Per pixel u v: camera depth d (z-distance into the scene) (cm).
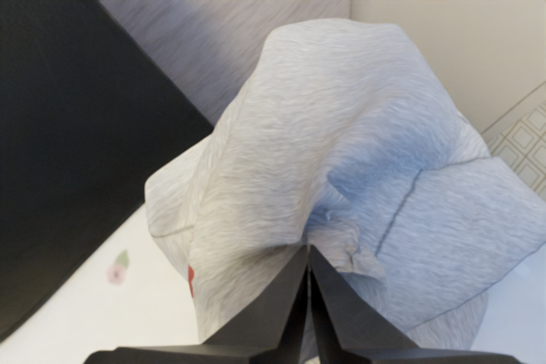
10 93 17.9
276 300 8.5
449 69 50.2
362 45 17.2
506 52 38.5
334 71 15.8
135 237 17.5
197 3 33.8
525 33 34.5
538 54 35.2
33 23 16.3
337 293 8.7
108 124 25.7
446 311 13.1
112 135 26.8
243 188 13.6
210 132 37.3
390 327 7.2
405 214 13.6
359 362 5.3
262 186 13.7
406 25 50.4
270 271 13.0
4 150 20.1
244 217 13.0
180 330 16.1
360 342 6.8
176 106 30.0
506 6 34.0
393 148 12.3
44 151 22.7
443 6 41.3
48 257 31.6
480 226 13.8
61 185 26.4
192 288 12.8
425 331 13.2
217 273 12.9
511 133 87.0
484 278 13.1
